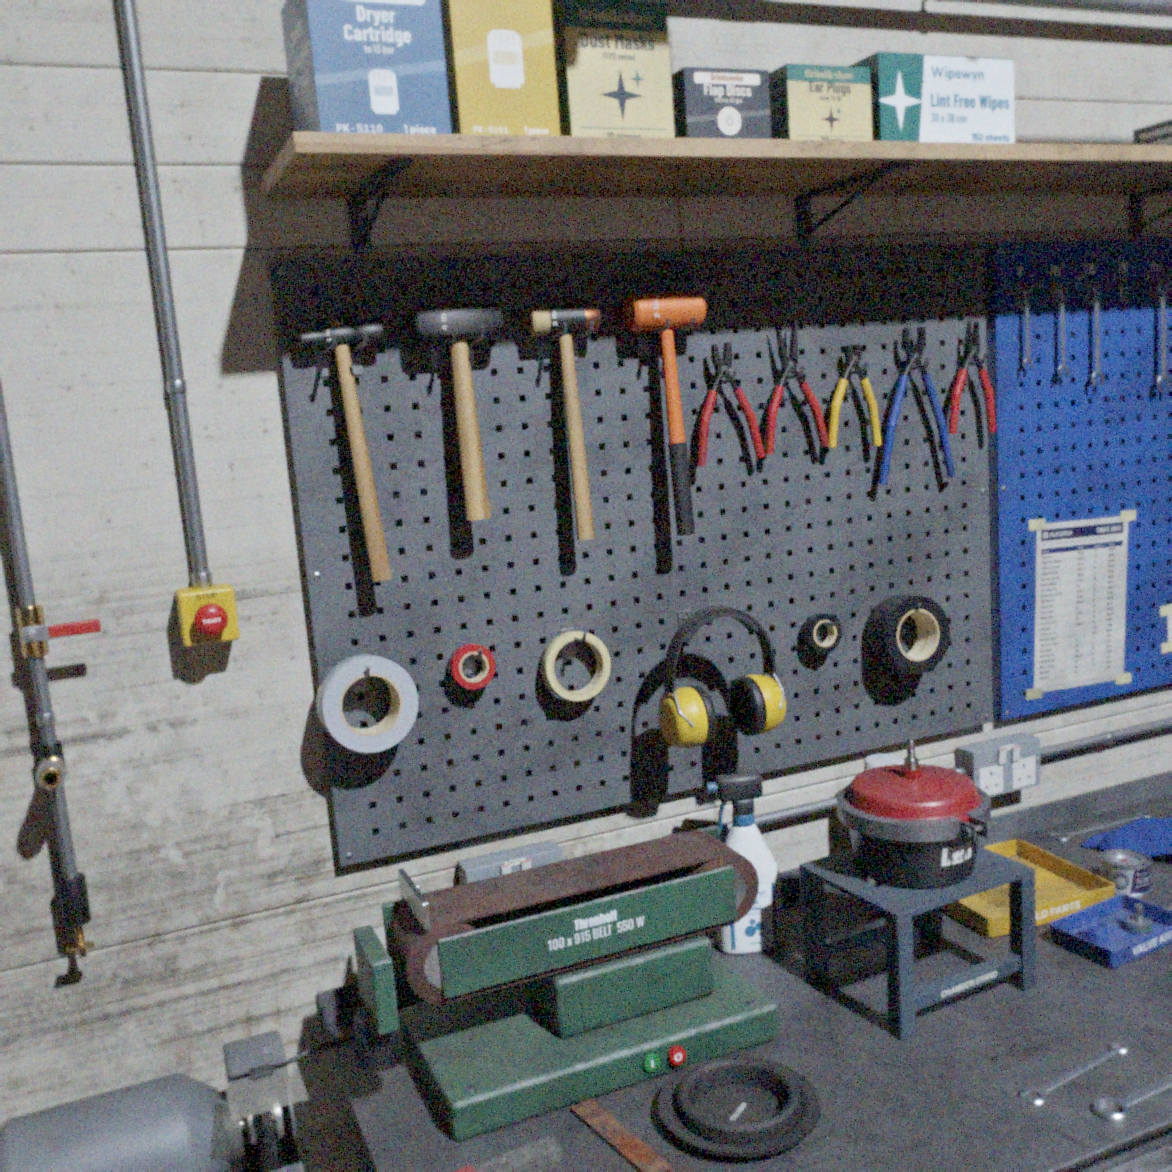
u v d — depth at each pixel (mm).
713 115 1448
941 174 1648
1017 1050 1431
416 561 1566
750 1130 1268
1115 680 2100
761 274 1717
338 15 1254
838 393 1761
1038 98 1907
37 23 1339
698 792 1813
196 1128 1286
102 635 1446
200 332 1447
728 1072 1394
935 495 1891
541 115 1370
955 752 2012
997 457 1933
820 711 1855
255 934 1569
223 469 1477
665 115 1430
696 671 1757
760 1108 1344
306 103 1307
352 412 1468
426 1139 1344
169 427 1446
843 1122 1318
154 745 1486
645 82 1414
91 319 1397
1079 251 1945
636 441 1671
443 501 1570
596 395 1664
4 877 1436
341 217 1496
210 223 1436
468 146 1284
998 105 1600
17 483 1388
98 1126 1262
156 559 1459
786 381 1753
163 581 1466
